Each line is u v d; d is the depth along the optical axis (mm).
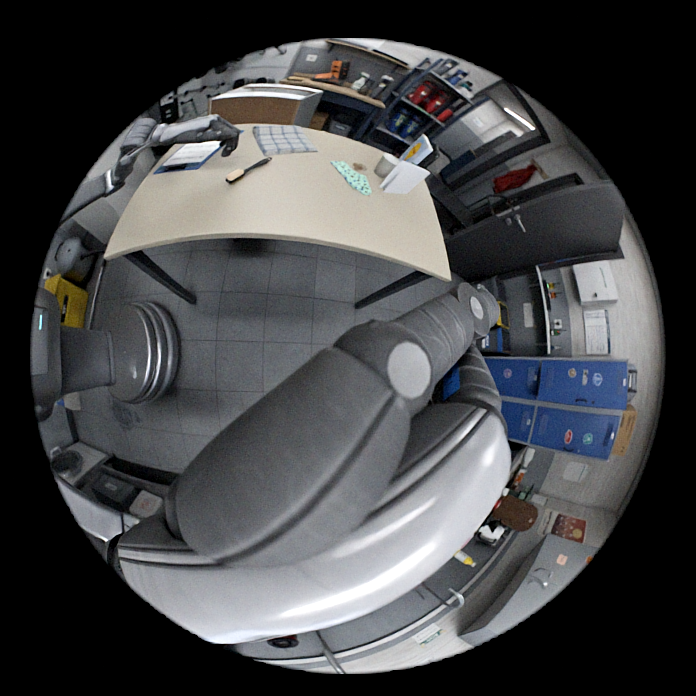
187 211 230
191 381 810
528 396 978
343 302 1202
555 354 964
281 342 1043
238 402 935
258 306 980
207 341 855
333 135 374
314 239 377
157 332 565
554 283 836
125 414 540
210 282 843
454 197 1501
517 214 594
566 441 554
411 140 896
